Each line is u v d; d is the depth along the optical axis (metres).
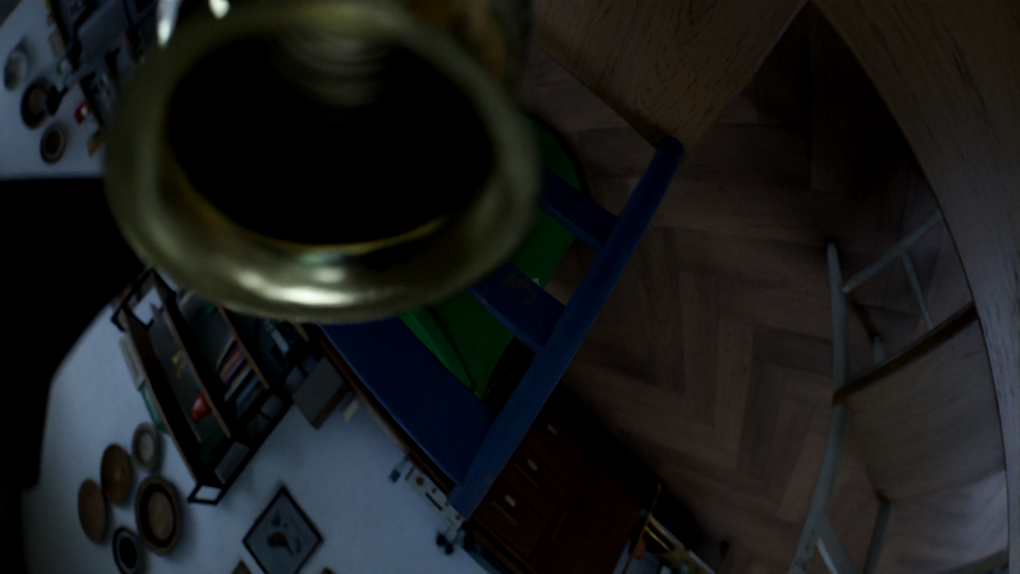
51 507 0.907
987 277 0.081
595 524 1.799
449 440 0.346
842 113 0.581
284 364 2.022
